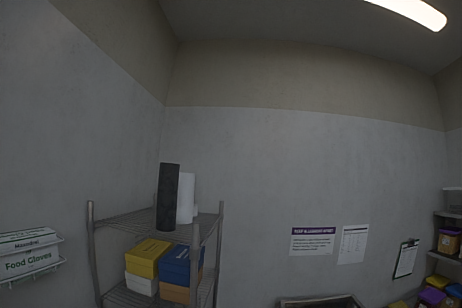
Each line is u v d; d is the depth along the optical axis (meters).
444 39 0.579
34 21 0.247
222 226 1.067
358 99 1.083
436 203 0.873
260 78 1.180
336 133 1.068
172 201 0.638
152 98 1.035
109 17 0.551
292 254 0.991
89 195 0.581
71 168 0.496
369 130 1.042
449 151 0.879
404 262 0.833
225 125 1.155
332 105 1.099
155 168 1.140
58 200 0.432
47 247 0.313
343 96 1.099
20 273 0.202
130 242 0.839
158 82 1.088
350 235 0.961
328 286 0.923
